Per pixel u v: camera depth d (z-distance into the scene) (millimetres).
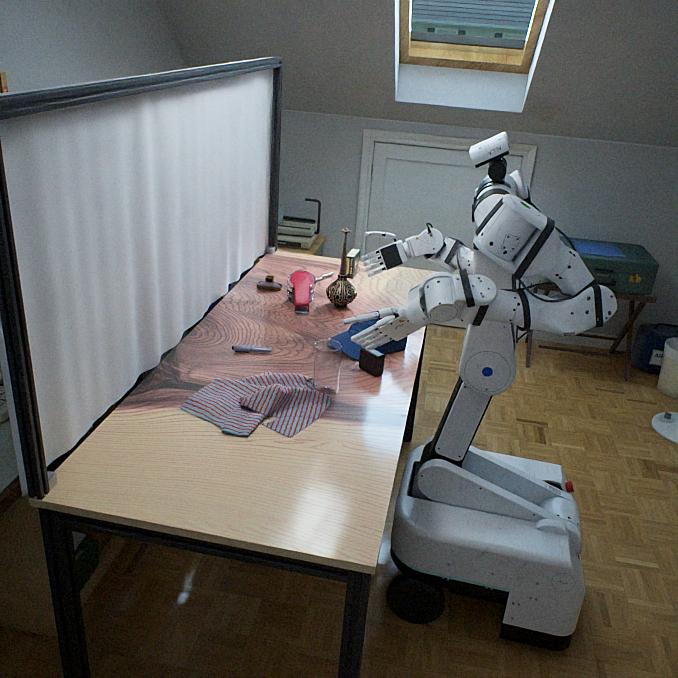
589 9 2879
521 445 3173
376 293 2553
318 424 1709
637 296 3632
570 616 2014
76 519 1409
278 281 2594
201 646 2056
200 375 1893
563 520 2103
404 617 2180
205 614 2165
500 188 1726
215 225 2268
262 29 3334
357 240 4201
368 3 3053
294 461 1562
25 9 2290
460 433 2077
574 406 3541
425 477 2123
